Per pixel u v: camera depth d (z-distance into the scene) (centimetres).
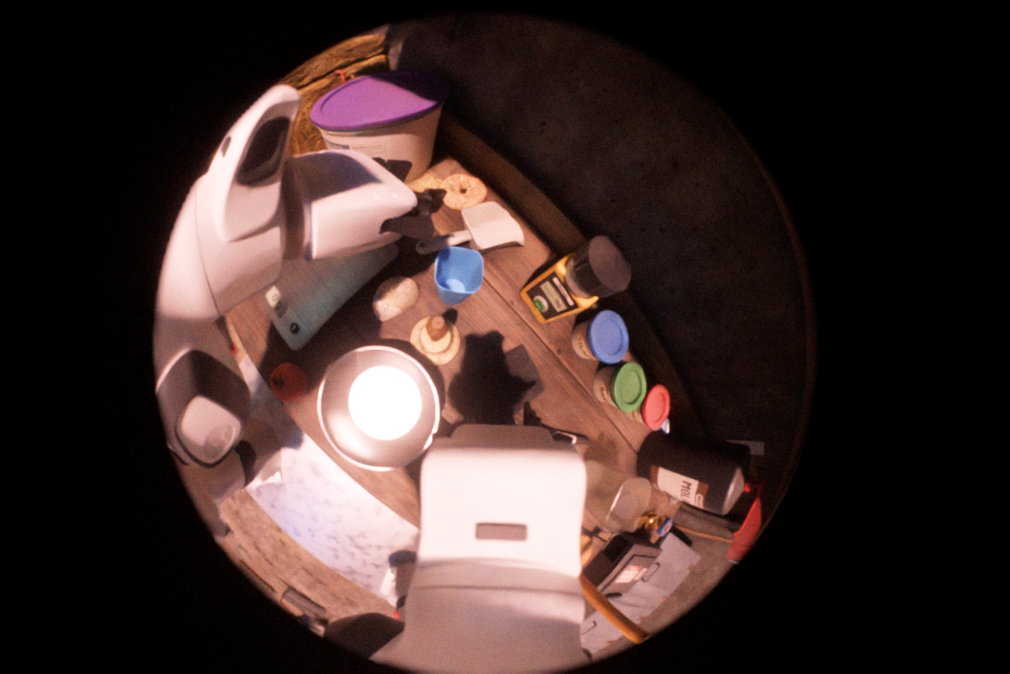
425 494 7.3
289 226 9.8
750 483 17.5
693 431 46.4
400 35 12.8
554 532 6.7
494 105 26.4
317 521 37.3
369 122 18.8
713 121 7.0
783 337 14.6
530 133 28.0
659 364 43.4
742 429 31.1
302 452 39.0
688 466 31.3
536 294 35.2
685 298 30.1
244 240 5.8
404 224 15.6
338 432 27.2
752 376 24.1
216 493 12.1
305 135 25.7
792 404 14.1
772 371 18.9
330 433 25.8
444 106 31.5
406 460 27.8
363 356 28.9
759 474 24.6
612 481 43.1
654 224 26.1
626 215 28.8
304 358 30.3
